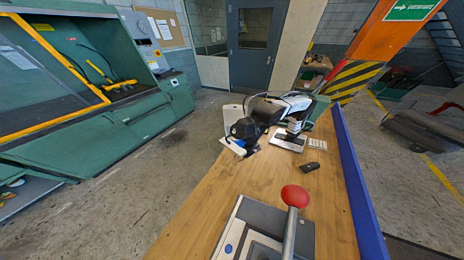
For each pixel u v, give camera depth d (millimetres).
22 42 1114
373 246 401
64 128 1058
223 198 568
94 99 1375
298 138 851
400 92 3002
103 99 1222
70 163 1175
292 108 404
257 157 751
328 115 1128
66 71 1385
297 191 236
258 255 278
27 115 1116
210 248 439
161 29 2089
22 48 1123
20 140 892
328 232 478
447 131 1602
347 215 522
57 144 1057
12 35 1066
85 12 934
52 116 1109
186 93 2176
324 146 802
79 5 900
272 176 656
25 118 1080
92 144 1269
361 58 1466
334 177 655
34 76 1226
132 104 1437
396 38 1260
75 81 1469
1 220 1022
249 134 329
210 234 469
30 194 1170
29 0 742
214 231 476
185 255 425
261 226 472
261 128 364
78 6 898
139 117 1577
